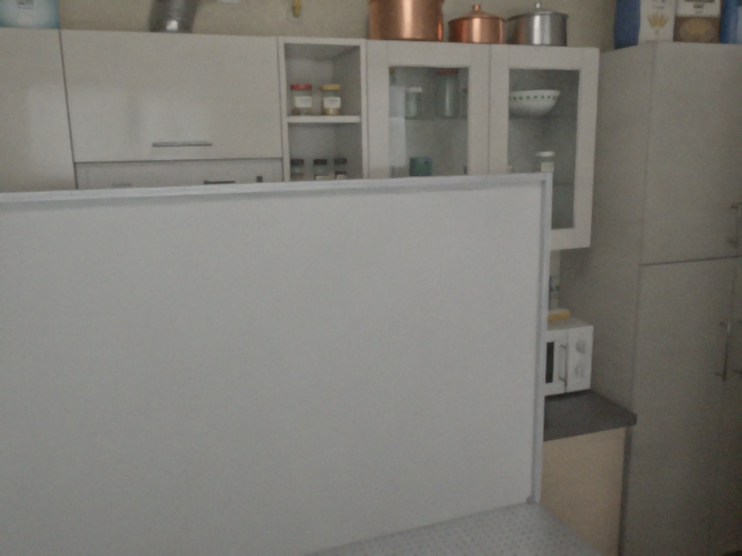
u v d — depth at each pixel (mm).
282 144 1987
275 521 1708
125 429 1529
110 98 1809
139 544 1591
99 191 1398
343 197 1612
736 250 2433
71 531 1528
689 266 2370
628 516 2500
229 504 1655
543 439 2150
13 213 1366
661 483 2525
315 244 1609
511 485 1960
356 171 2150
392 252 1685
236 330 1579
